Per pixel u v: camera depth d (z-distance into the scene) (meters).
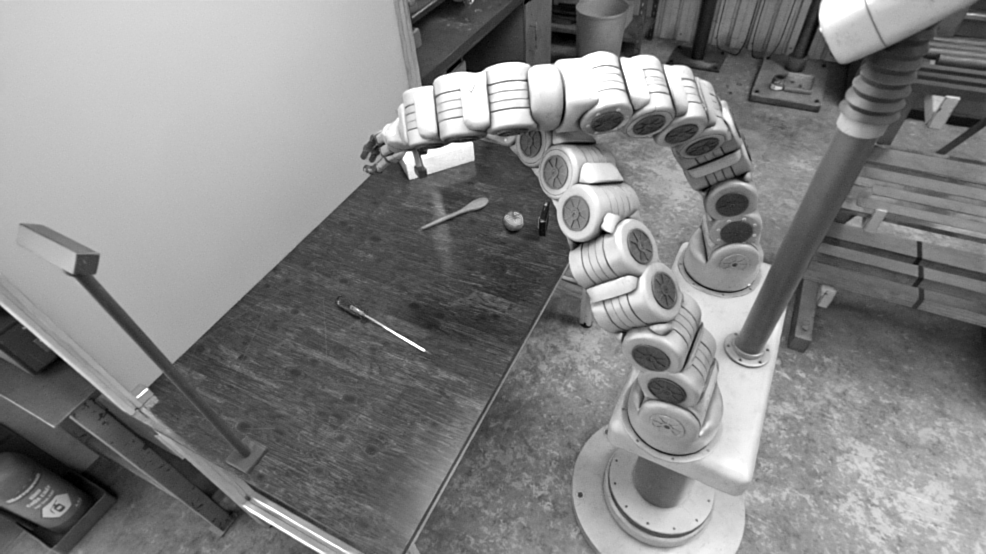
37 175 0.920
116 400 1.146
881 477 1.766
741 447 0.964
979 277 1.898
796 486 1.760
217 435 1.148
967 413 1.901
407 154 1.713
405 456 1.093
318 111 1.462
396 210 1.627
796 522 1.686
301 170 1.471
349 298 1.394
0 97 0.845
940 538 1.636
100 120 0.982
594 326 2.243
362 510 1.025
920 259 1.946
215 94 1.172
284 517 1.568
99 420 1.243
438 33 2.398
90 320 1.075
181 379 0.889
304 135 1.442
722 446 0.967
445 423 1.138
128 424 1.724
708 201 1.058
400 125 0.884
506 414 1.989
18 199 0.906
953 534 1.642
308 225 1.562
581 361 2.129
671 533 1.551
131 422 1.646
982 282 1.847
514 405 2.013
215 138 1.204
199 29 1.097
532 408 2.001
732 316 1.162
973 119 3.014
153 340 1.216
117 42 0.969
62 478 1.742
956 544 1.623
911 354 2.073
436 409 1.162
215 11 1.116
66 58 0.907
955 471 1.768
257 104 1.277
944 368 2.025
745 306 1.179
